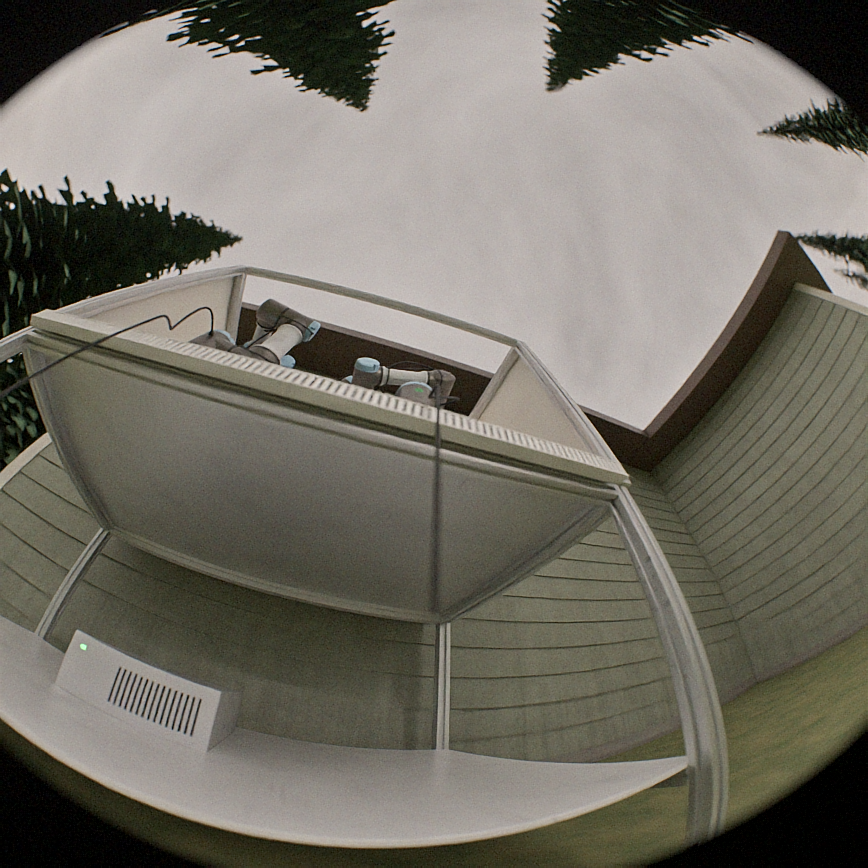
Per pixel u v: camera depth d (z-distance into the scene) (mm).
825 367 1393
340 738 603
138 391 473
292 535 723
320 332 2359
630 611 1418
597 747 653
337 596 966
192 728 216
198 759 150
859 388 1058
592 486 536
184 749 167
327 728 623
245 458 564
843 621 597
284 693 698
